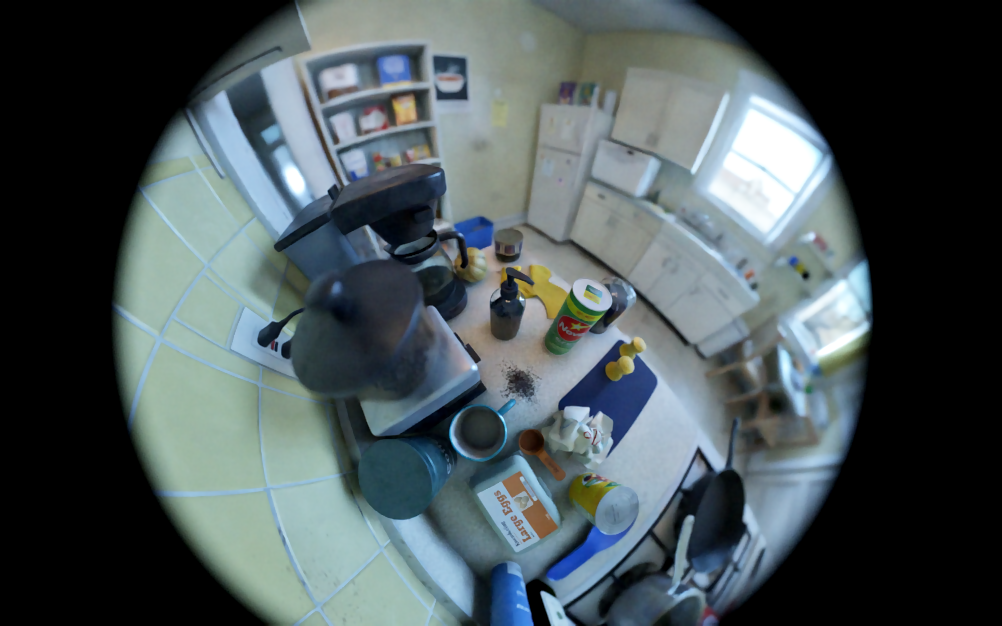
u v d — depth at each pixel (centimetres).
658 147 77.9
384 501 11.6
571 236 203.8
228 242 7.8
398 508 11.4
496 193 185.2
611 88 76.5
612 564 11.7
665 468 20.8
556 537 17.0
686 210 102.4
